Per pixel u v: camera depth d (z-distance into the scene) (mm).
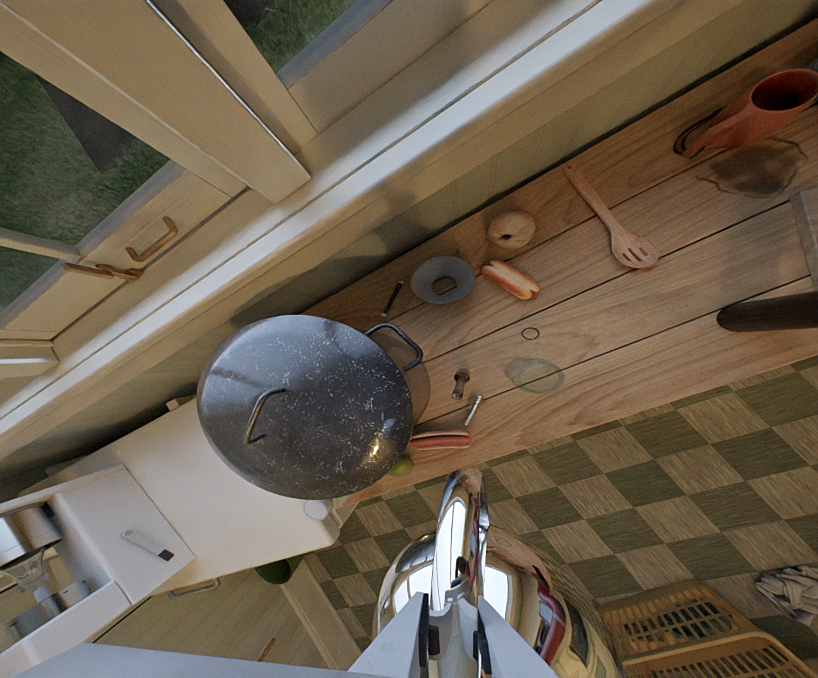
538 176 543
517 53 282
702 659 1116
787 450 1066
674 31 321
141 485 811
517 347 518
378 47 287
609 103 419
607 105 421
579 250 487
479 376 538
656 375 459
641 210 460
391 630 73
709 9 311
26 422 553
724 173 429
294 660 1345
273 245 370
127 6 170
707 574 1142
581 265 486
